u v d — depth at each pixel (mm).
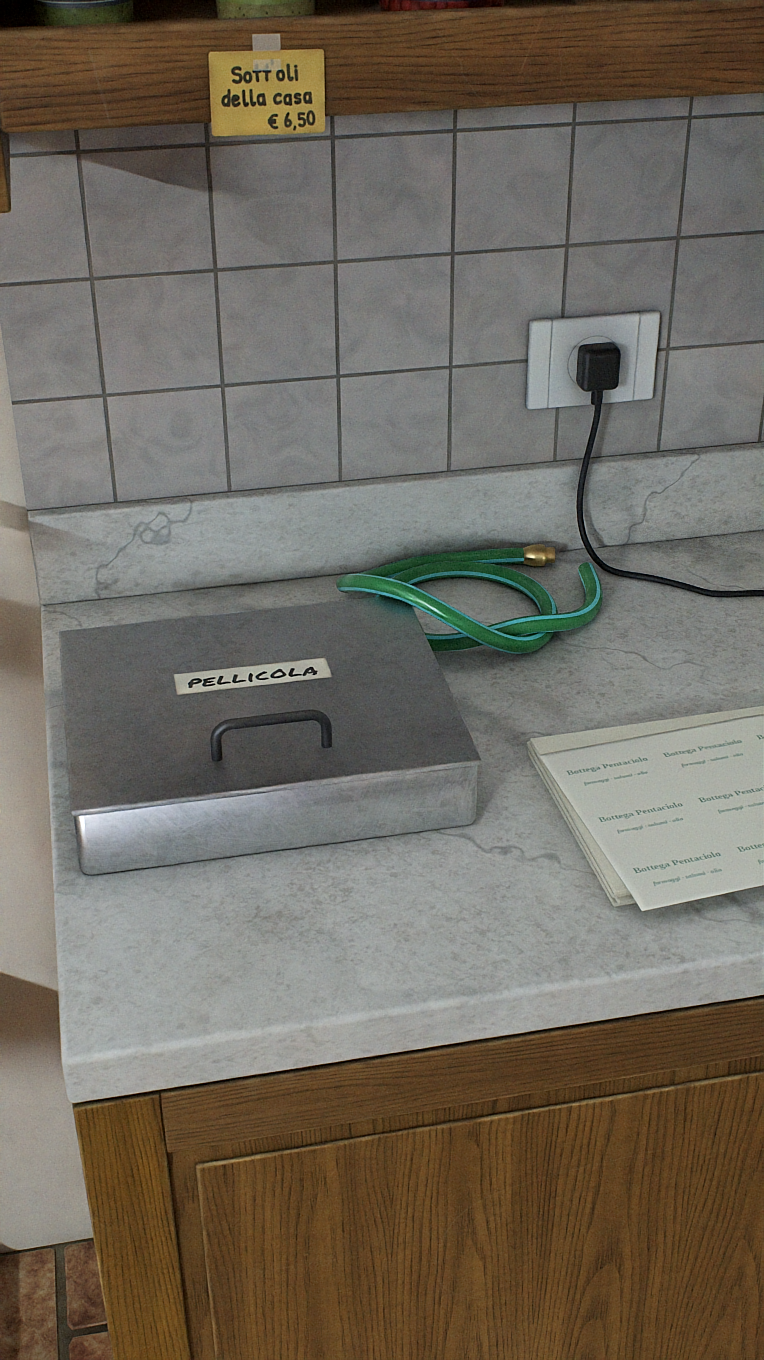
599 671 1344
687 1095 1110
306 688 1210
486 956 1045
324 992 1017
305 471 1442
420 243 1351
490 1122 1083
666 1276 1218
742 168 1374
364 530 1471
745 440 1520
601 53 1057
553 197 1353
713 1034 1080
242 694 1204
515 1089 1069
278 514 1444
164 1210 1061
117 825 1096
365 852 1138
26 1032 1741
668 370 1463
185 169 1278
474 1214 1131
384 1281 1151
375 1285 1151
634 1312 1235
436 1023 1015
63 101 1004
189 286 1329
